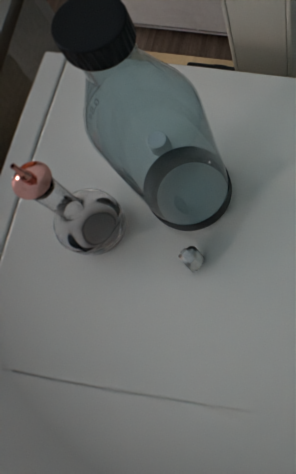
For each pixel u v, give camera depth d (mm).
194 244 474
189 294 457
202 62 878
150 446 412
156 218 483
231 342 442
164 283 461
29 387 427
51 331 445
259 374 433
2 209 488
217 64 842
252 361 437
